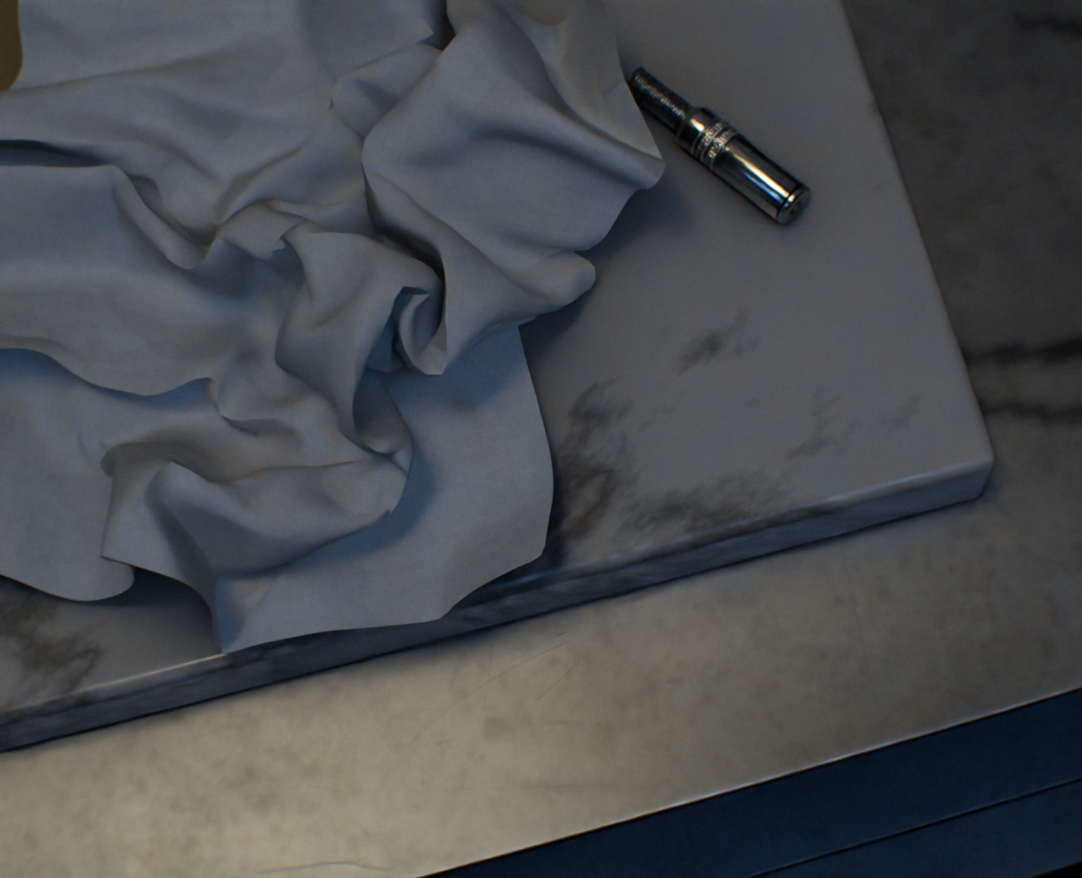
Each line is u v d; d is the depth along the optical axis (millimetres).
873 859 1155
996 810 1158
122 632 480
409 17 488
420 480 482
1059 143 527
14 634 481
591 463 485
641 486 483
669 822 1166
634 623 500
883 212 498
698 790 489
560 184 479
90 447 486
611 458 485
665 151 505
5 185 488
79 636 480
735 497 481
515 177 479
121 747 498
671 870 1159
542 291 484
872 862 1154
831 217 498
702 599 501
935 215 524
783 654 496
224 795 494
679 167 503
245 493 454
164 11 510
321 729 497
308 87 505
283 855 489
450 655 500
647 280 496
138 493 442
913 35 538
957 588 498
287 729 497
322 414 474
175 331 492
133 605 481
